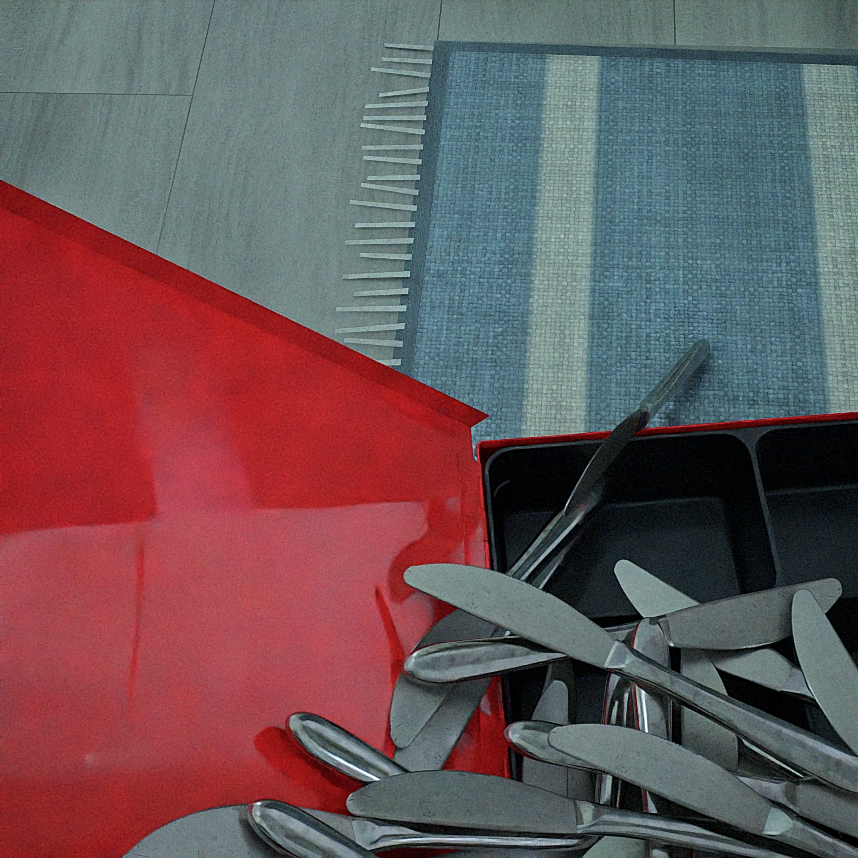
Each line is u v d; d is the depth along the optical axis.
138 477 0.494
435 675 0.539
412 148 0.833
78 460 0.478
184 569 0.490
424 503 0.601
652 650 0.557
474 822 0.491
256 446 0.543
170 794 0.444
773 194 0.800
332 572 0.542
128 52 0.892
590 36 0.879
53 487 0.466
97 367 0.504
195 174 0.833
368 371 0.607
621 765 0.524
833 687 0.570
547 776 0.551
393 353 0.756
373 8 0.902
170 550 0.489
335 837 0.457
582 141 0.828
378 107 0.853
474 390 0.738
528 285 0.773
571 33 0.881
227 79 0.874
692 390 0.731
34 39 0.903
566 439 0.657
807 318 0.752
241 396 0.550
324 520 0.552
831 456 0.674
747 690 0.638
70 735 0.428
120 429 0.498
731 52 0.864
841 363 0.736
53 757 0.420
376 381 0.613
